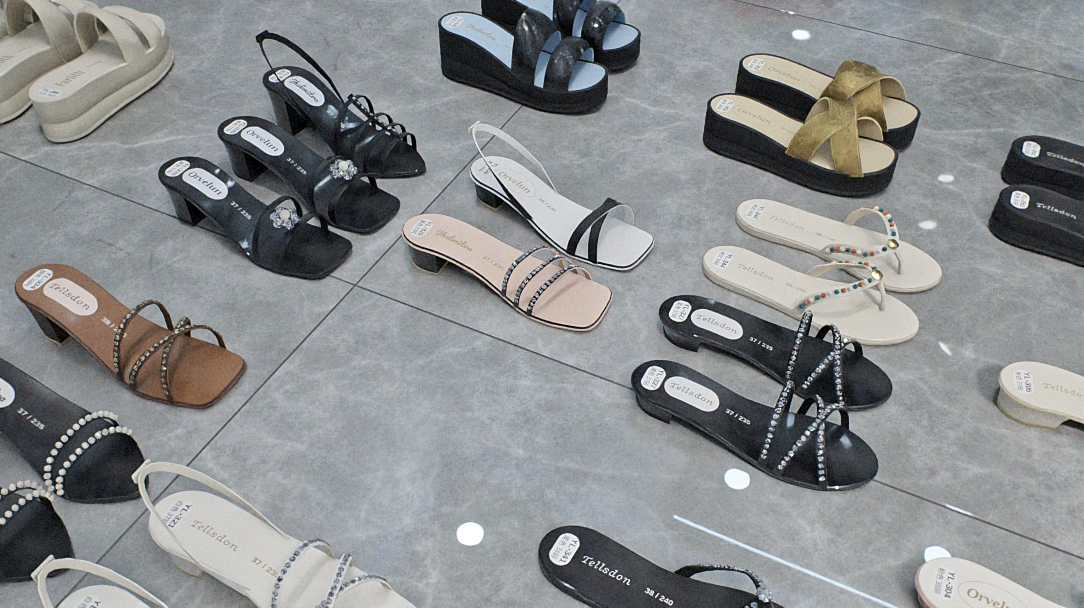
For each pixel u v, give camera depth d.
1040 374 0.995
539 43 1.333
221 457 0.971
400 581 0.877
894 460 0.966
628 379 1.038
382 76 1.439
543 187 1.215
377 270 1.155
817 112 1.269
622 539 0.906
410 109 1.381
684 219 1.216
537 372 1.046
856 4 1.579
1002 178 1.270
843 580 0.876
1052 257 1.167
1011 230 1.170
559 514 0.925
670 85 1.420
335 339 1.079
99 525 0.918
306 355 1.063
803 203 1.237
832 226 1.190
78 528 0.916
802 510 0.927
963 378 1.038
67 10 1.467
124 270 1.156
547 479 0.952
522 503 0.933
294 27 1.535
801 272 1.150
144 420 1.003
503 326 1.092
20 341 1.079
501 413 1.008
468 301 1.119
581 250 1.168
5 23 1.472
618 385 1.033
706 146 1.319
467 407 1.013
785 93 1.331
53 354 1.065
